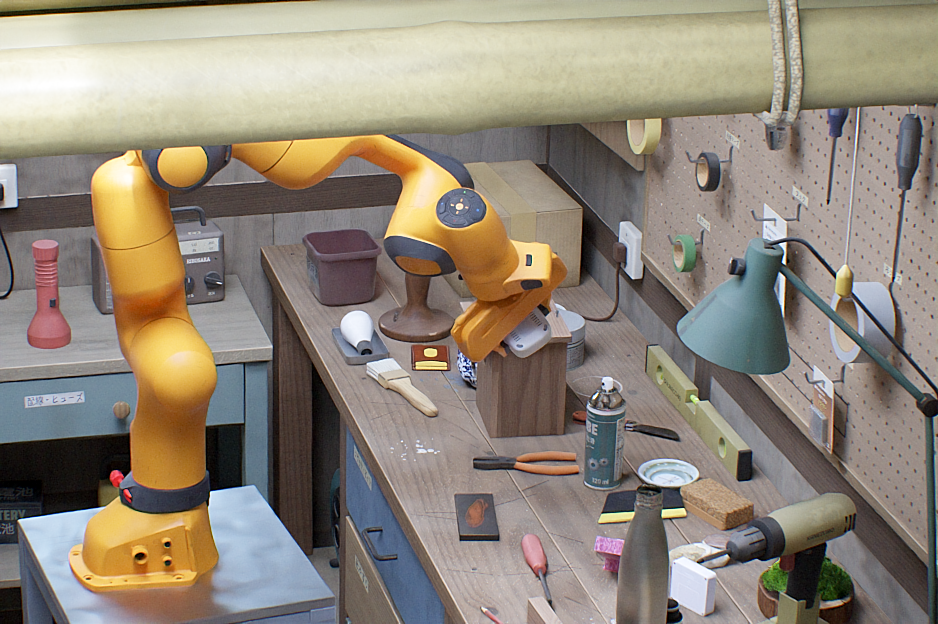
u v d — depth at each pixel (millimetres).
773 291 3049
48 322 4374
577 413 3979
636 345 4291
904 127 3039
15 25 752
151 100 720
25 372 4309
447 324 4321
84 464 4823
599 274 4572
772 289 3042
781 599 3201
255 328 4492
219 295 4603
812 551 3158
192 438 3442
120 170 3295
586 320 4398
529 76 748
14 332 4451
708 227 3884
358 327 4220
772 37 764
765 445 3799
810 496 3631
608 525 3628
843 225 3359
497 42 748
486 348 3527
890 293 3216
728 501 3635
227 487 4852
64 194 4612
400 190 4782
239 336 4454
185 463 3452
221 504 3728
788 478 3713
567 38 754
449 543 3565
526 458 3824
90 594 3446
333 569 4846
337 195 4752
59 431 4370
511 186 4607
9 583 4466
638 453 3868
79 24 755
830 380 3390
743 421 3887
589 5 792
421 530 3603
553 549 3551
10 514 4575
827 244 3419
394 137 3435
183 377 3323
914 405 3169
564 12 789
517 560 3517
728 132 3766
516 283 3440
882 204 3226
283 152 3303
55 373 4324
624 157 4253
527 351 3569
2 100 708
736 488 3751
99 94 715
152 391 3344
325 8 775
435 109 743
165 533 3469
